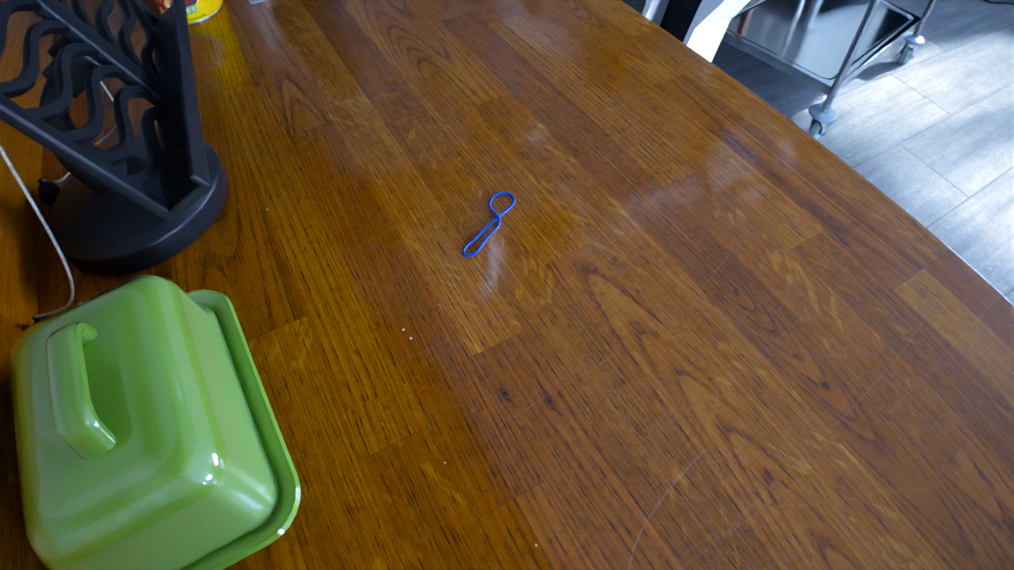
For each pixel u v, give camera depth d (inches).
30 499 8.57
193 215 15.28
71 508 8.44
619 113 18.91
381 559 10.61
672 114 18.82
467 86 20.08
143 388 9.79
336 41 22.33
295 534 10.90
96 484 8.69
